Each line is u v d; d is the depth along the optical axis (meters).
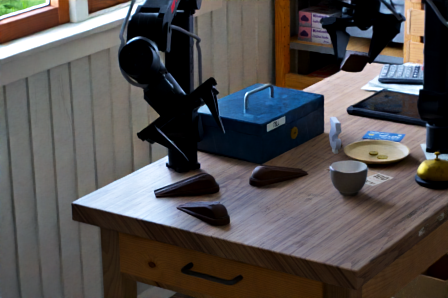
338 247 2.365
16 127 3.416
